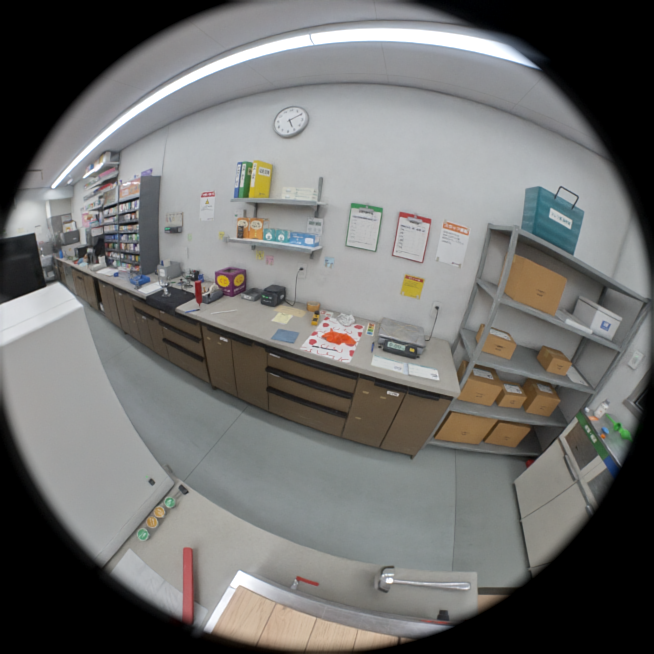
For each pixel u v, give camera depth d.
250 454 1.444
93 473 0.239
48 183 2.019
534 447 1.329
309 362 1.377
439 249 1.450
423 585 0.293
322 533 0.975
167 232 2.096
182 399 1.756
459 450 1.568
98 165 1.811
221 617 0.136
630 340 0.658
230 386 1.795
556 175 0.844
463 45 0.424
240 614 0.148
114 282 1.965
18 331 0.133
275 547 0.411
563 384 0.986
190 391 1.865
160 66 0.635
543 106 0.561
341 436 1.601
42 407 0.161
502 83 0.573
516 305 0.990
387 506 1.161
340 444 1.639
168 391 1.790
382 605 0.260
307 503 1.164
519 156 0.925
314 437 1.677
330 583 0.324
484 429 1.406
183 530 0.382
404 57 0.670
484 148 1.017
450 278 1.499
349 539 0.943
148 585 0.206
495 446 1.432
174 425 1.491
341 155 1.393
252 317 1.638
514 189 1.054
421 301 1.639
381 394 1.338
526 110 0.678
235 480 1.226
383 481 1.348
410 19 0.391
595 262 0.916
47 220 3.031
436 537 0.899
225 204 1.829
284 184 1.609
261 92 1.273
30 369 0.146
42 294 0.236
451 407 1.370
